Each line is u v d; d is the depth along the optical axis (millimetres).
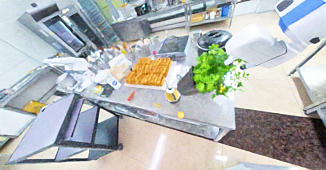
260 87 1598
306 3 184
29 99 3351
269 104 1423
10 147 2727
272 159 1108
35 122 1173
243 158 1184
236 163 1178
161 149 1519
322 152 1028
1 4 2744
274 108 1377
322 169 969
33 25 2921
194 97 934
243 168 1037
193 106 885
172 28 3977
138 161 1521
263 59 287
